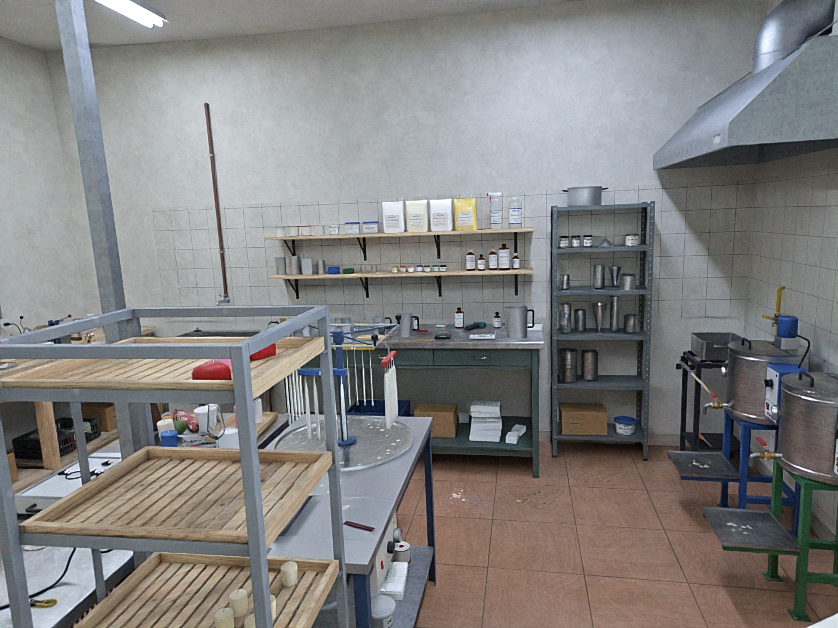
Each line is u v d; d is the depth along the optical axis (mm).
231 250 4510
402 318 3844
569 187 4002
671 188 3887
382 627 2202
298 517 1786
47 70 4498
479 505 3436
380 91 4108
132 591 1374
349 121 4182
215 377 1047
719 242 3896
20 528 1098
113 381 1009
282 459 1377
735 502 3377
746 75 3543
